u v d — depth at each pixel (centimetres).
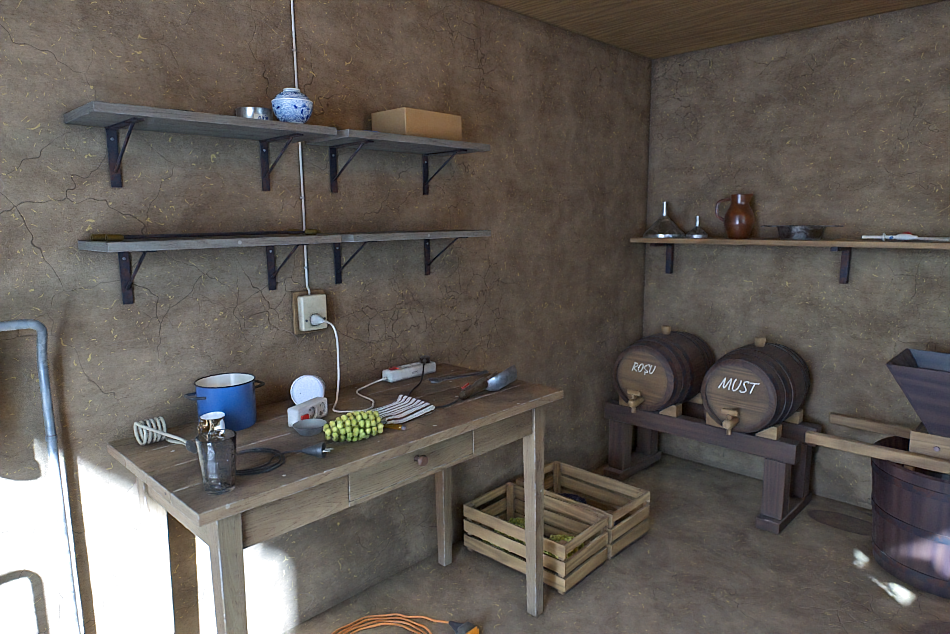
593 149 307.1
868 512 286.9
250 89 181.0
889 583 231.8
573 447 321.9
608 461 348.8
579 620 212.6
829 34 278.1
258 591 199.7
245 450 153.5
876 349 280.1
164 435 159.7
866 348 282.8
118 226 160.0
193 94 169.8
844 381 290.8
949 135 252.9
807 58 285.3
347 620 213.9
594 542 237.9
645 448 345.9
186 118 146.1
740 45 305.0
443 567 245.7
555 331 300.3
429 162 232.2
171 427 172.2
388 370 217.5
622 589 229.9
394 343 229.4
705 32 288.1
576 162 298.1
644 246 352.9
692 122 326.1
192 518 123.4
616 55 312.9
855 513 286.1
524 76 265.2
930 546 222.2
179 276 172.1
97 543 164.1
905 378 227.1
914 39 257.1
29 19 142.4
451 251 245.1
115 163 157.4
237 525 131.5
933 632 204.5
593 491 286.3
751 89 303.8
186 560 181.7
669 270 339.7
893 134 266.0
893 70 263.3
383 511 234.0
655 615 214.8
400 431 166.9
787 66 291.5
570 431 318.4
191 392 177.8
